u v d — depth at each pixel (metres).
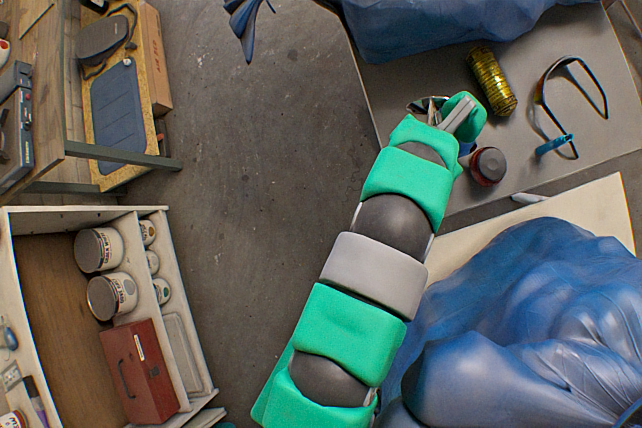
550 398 0.275
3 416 0.748
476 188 0.695
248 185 1.578
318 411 0.298
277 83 1.548
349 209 1.489
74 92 1.540
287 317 1.547
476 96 0.692
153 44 1.583
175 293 1.577
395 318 0.308
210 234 1.618
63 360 1.132
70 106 1.502
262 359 1.574
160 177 1.674
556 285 0.397
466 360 0.302
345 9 0.589
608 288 0.321
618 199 0.649
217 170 1.609
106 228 1.401
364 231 0.348
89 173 1.570
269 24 1.555
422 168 0.367
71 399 1.098
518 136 0.675
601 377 0.264
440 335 0.493
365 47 0.595
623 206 0.646
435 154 0.390
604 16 0.615
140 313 1.420
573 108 0.645
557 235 0.530
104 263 1.326
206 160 1.620
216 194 1.610
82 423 1.101
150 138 1.461
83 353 1.245
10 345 0.761
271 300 1.561
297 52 1.528
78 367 1.194
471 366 0.298
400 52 0.615
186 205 1.643
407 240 0.335
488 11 0.506
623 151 0.618
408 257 0.324
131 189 1.713
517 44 0.669
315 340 0.314
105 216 1.346
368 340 0.303
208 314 1.626
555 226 0.553
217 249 1.612
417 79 0.717
